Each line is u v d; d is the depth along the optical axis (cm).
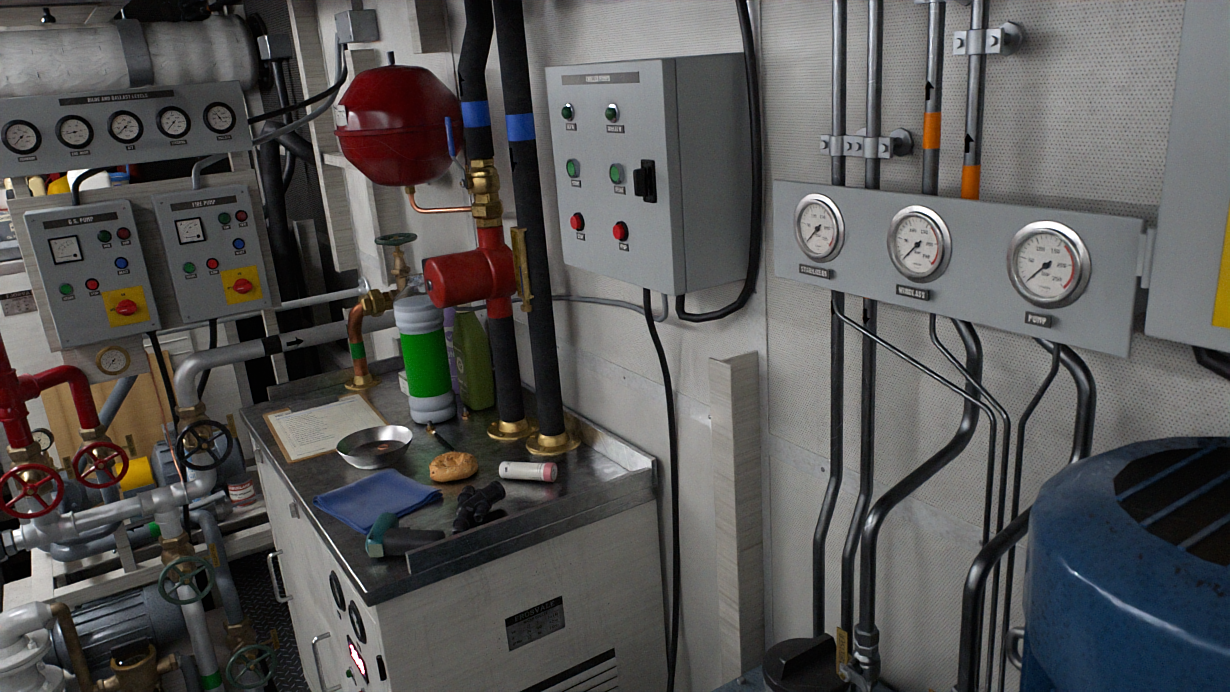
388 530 142.9
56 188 317.9
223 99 219.1
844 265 96.2
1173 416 80.5
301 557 192.3
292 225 366.7
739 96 116.0
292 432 194.3
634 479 156.0
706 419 143.6
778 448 129.6
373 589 133.9
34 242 200.4
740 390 128.1
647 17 132.4
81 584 234.4
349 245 293.4
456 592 142.8
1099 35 78.2
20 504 270.9
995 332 94.3
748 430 130.8
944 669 112.2
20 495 195.5
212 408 294.5
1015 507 87.5
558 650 157.0
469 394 197.5
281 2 301.8
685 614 165.1
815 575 115.6
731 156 117.6
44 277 203.0
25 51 290.4
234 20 324.0
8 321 258.4
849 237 94.6
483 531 141.8
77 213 203.5
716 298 134.2
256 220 233.8
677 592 163.5
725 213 119.3
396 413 201.6
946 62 91.6
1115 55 77.4
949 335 99.4
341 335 237.9
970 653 80.4
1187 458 60.0
